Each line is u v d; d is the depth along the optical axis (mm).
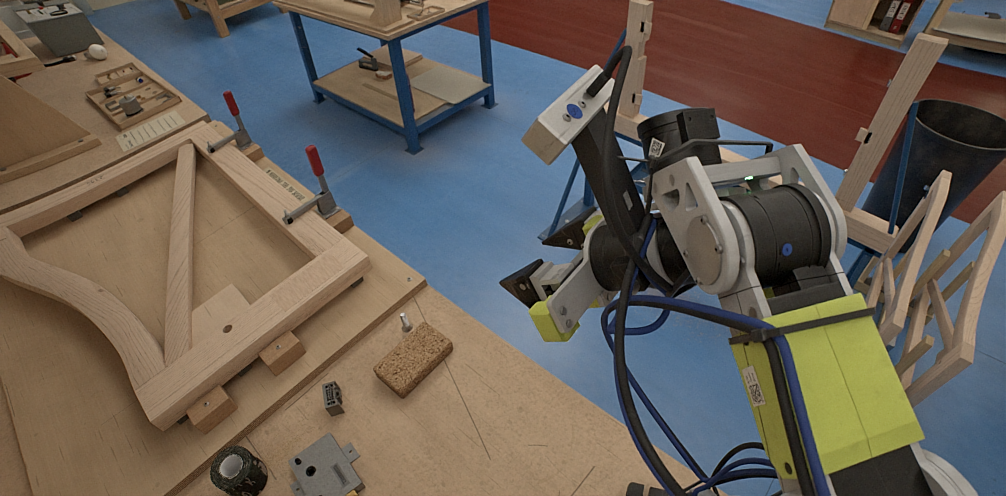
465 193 2408
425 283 815
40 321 756
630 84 1742
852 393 205
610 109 266
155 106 1318
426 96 2802
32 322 755
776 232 230
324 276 743
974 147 1592
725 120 2861
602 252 365
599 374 1699
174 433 613
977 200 2318
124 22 4947
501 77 3286
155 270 837
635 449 616
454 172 2532
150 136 1232
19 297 797
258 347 670
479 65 3436
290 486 582
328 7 2412
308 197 970
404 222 2274
